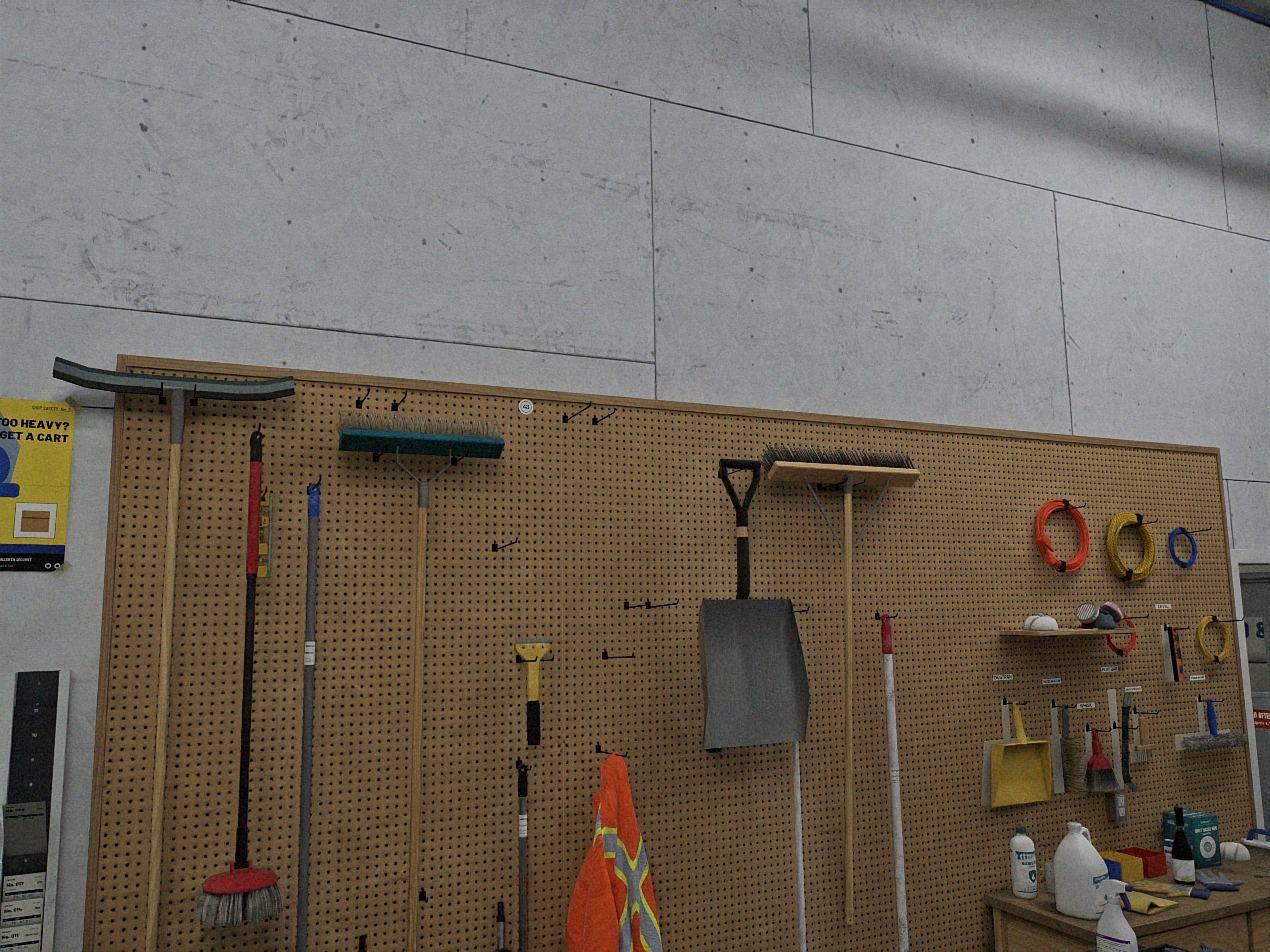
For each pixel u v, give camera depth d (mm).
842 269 3643
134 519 2503
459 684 2804
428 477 2844
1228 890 3482
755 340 3433
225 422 2627
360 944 2585
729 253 3434
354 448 2670
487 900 2759
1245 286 4696
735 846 3113
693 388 3299
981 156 4039
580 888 2813
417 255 2944
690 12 3497
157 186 2655
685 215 3376
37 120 2550
